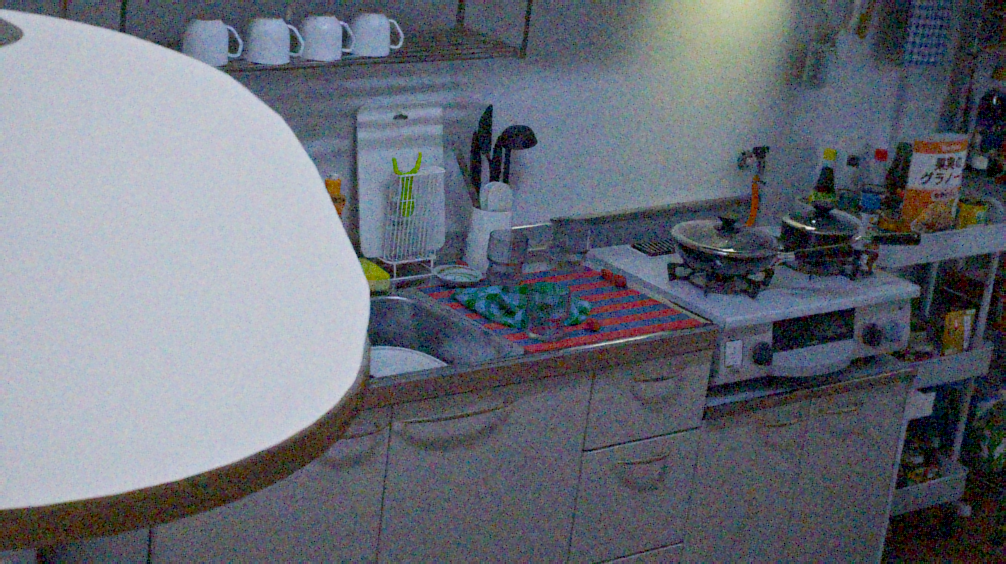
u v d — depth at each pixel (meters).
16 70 0.861
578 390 3.772
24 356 0.759
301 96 3.846
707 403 4.023
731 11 4.455
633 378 3.847
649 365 3.866
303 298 0.863
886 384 4.326
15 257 0.765
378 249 3.987
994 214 4.809
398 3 3.912
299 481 3.440
